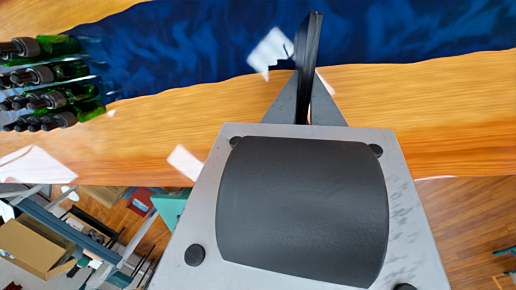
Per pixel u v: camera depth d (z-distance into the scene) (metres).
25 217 0.741
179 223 0.056
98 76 0.230
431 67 0.170
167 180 0.313
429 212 1.225
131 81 0.227
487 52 0.154
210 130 0.248
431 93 0.182
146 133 0.267
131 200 1.312
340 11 0.160
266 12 0.170
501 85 0.165
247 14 0.173
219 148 0.076
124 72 0.222
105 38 0.202
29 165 0.371
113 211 1.846
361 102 0.200
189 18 0.181
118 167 0.318
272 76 0.201
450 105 0.185
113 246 2.202
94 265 0.972
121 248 2.203
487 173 0.218
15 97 0.190
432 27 0.153
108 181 0.345
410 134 0.209
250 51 0.191
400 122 0.204
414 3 0.147
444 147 0.210
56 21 0.198
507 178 0.995
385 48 0.169
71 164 0.339
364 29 0.164
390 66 0.177
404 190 0.052
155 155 0.287
